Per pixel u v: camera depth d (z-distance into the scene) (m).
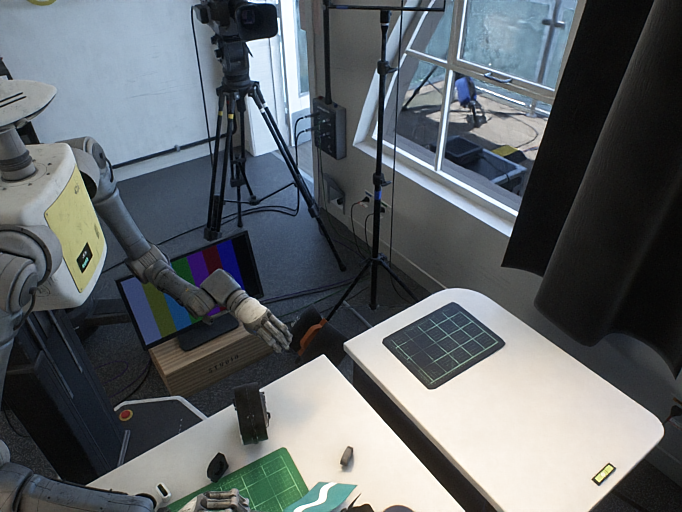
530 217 1.807
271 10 1.771
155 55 3.487
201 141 3.969
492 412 1.259
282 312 2.632
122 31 3.292
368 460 1.162
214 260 2.109
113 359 2.401
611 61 1.442
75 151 1.182
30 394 1.267
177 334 2.117
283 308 2.655
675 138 1.210
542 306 1.732
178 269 2.031
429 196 2.449
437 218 2.461
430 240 2.574
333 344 2.230
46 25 3.037
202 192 3.626
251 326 1.231
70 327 1.426
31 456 2.010
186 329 2.134
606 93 1.490
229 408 1.281
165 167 3.942
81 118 3.415
